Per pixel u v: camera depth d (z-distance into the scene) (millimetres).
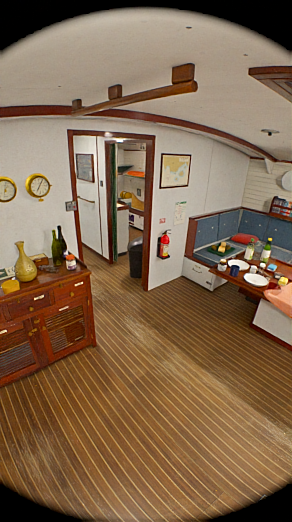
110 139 2872
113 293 3069
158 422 1596
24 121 1495
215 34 378
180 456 1384
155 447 1435
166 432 1532
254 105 1096
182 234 3182
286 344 2247
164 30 375
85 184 3735
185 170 2724
